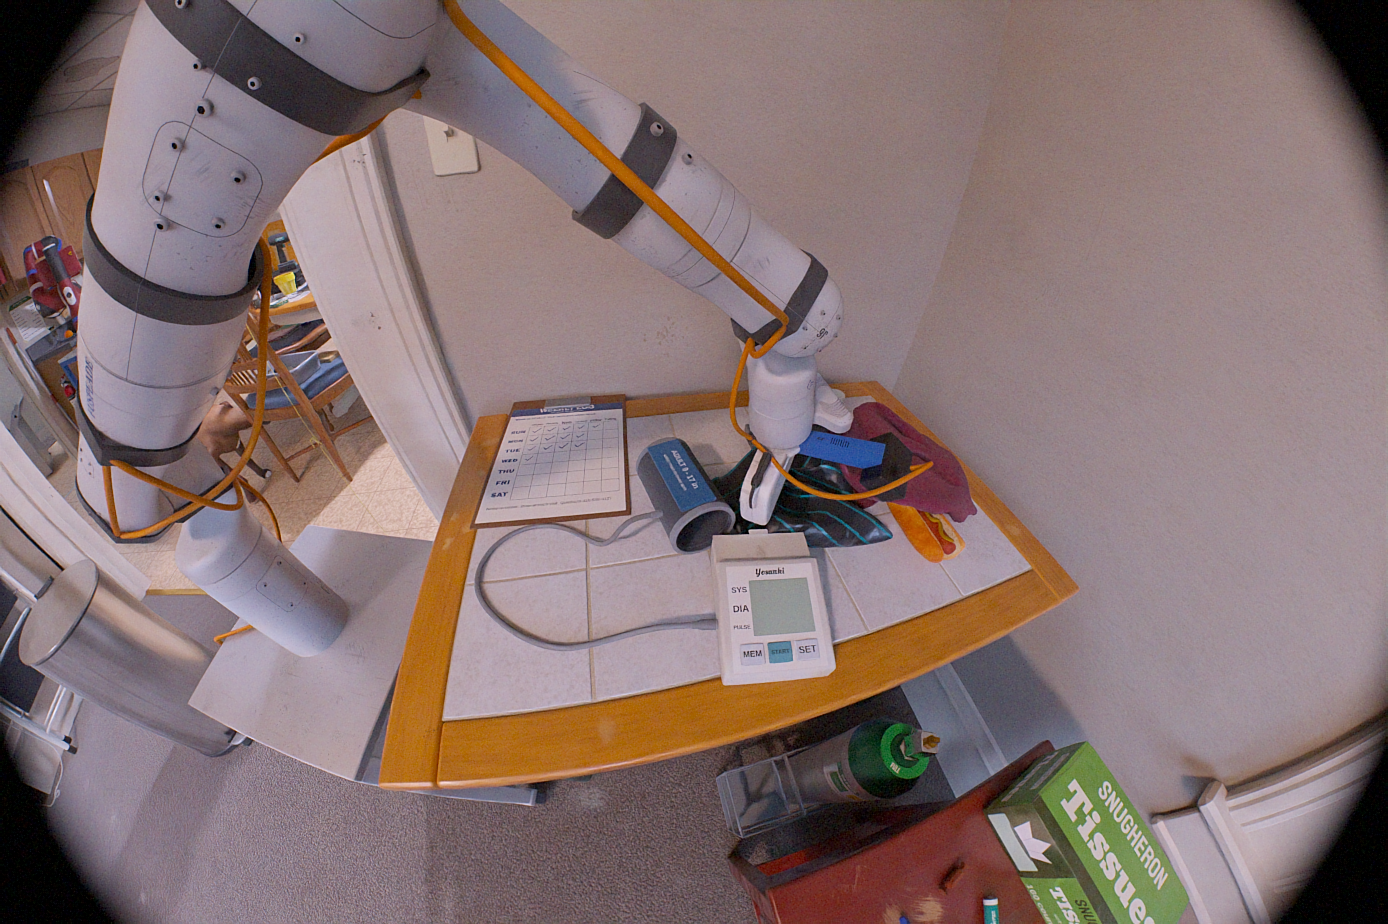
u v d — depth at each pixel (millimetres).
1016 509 627
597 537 477
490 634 366
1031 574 445
